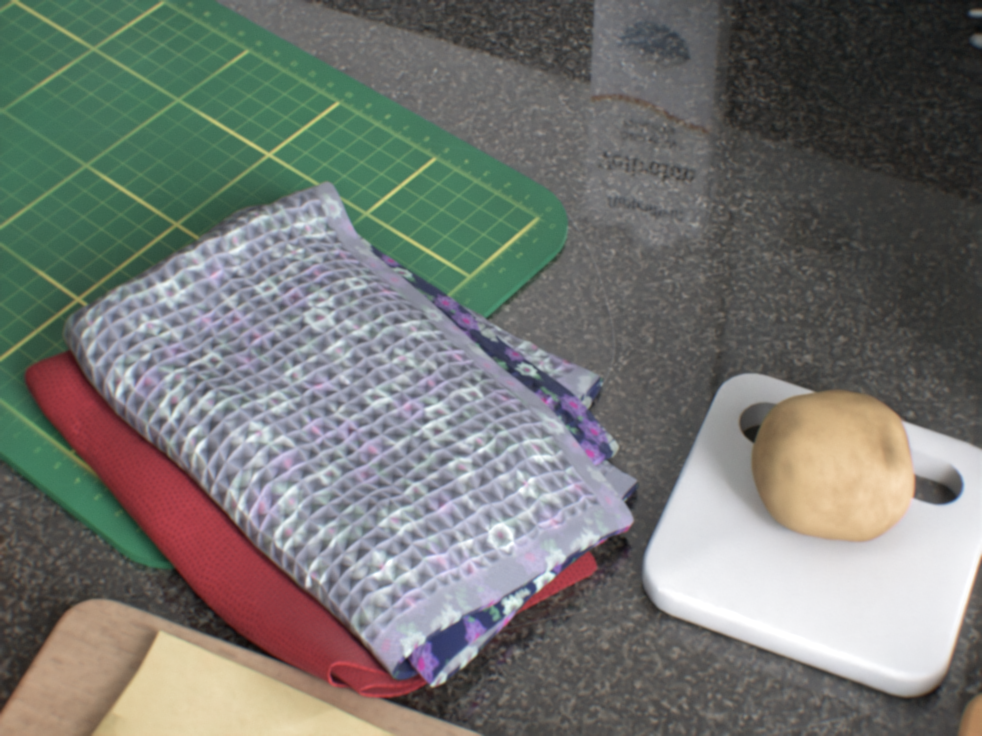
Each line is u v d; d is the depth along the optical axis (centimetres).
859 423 69.0
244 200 82.9
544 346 77.9
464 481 69.3
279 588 67.5
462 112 87.7
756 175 85.3
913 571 69.5
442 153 85.3
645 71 90.0
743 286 80.5
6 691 66.1
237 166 84.4
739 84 89.6
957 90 89.8
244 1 93.0
